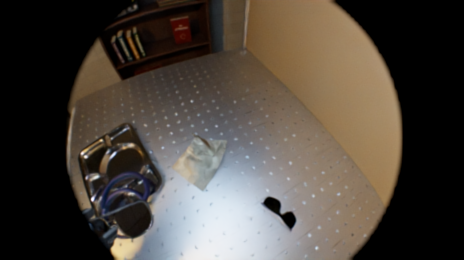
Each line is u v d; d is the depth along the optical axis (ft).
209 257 1.429
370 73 1.406
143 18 3.543
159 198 1.714
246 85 2.781
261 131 2.258
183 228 1.563
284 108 2.517
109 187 1.572
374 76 1.376
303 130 2.296
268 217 1.655
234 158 2.016
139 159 1.952
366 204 1.722
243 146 2.115
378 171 1.701
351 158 2.061
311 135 2.254
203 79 2.830
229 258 1.432
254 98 2.612
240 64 3.123
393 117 1.325
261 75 2.954
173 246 1.462
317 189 1.831
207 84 2.759
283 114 2.448
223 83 2.787
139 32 3.794
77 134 2.110
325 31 1.671
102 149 1.998
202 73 2.924
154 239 1.482
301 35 2.020
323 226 1.603
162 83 2.747
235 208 1.697
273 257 1.443
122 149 2.016
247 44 3.371
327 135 2.266
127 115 2.334
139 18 3.487
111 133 2.076
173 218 1.610
